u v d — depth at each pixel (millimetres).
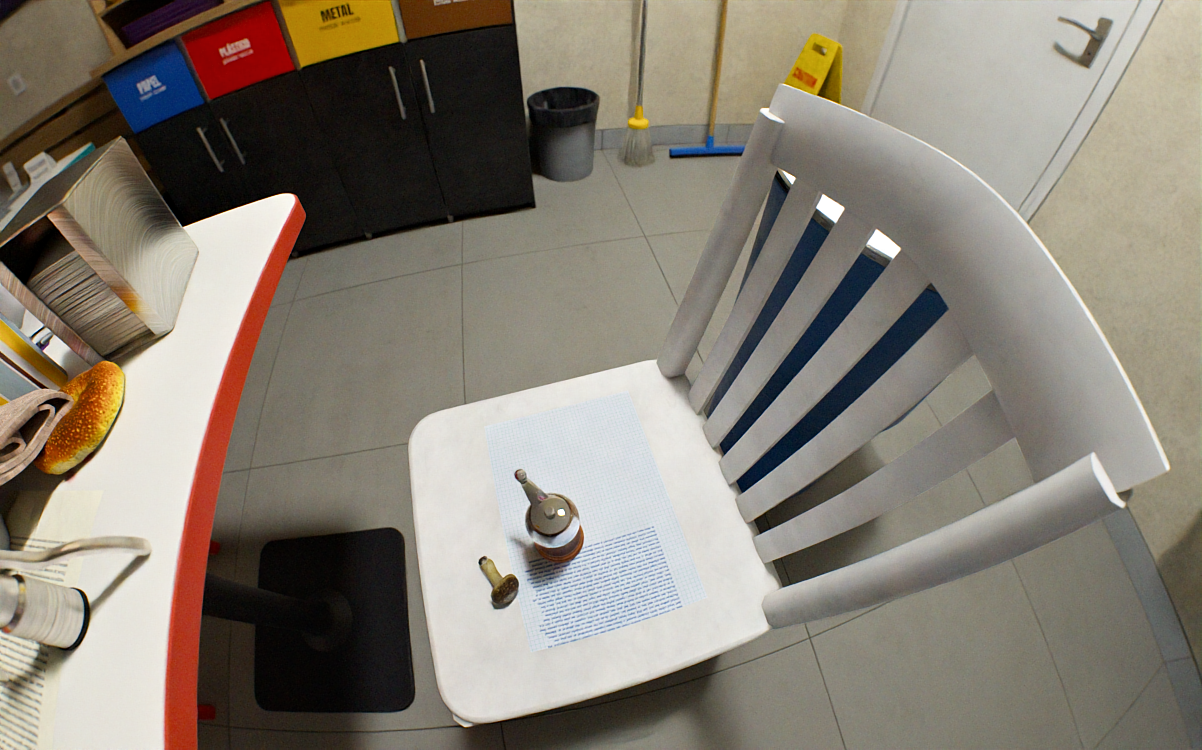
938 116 1223
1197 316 522
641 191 1677
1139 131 564
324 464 983
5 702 92
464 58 1077
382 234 1537
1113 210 705
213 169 1071
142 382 246
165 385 244
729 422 515
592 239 1486
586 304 1300
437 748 635
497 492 523
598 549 483
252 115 994
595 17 1401
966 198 216
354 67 1000
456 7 952
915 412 1072
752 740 646
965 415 235
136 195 244
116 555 168
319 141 1143
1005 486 922
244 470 961
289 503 916
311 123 1088
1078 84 685
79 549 133
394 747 627
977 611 743
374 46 974
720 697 701
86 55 807
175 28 693
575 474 538
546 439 566
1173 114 459
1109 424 141
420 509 506
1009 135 970
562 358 1181
